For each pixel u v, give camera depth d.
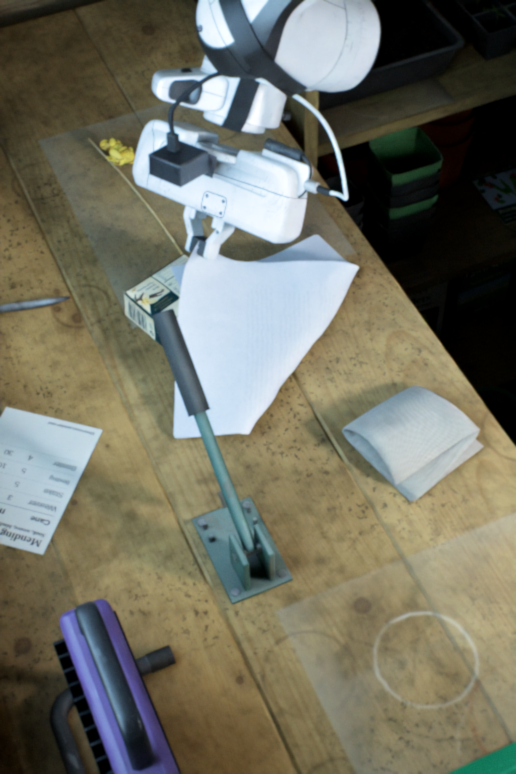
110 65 1.540
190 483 1.125
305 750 0.958
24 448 1.154
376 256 1.308
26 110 1.486
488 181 1.967
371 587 1.050
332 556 1.071
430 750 0.956
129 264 1.311
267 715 0.978
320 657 1.009
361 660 1.006
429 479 1.112
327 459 1.138
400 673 0.998
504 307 2.275
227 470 1.041
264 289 1.230
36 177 1.406
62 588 1.058
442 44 1.579
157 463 1.141
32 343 1.241
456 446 1.122
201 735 0.969
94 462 1.143
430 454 1.118
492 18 1.622
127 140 1.444
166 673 1.004
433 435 1.119
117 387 1.204
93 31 1.588
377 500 1.107
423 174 1.718
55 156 1.429
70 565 1.072
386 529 1.089
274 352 1.181
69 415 1.180
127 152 1.400
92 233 1.343
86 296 1.282
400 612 1.034
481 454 1.137
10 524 1.099
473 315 2.262
